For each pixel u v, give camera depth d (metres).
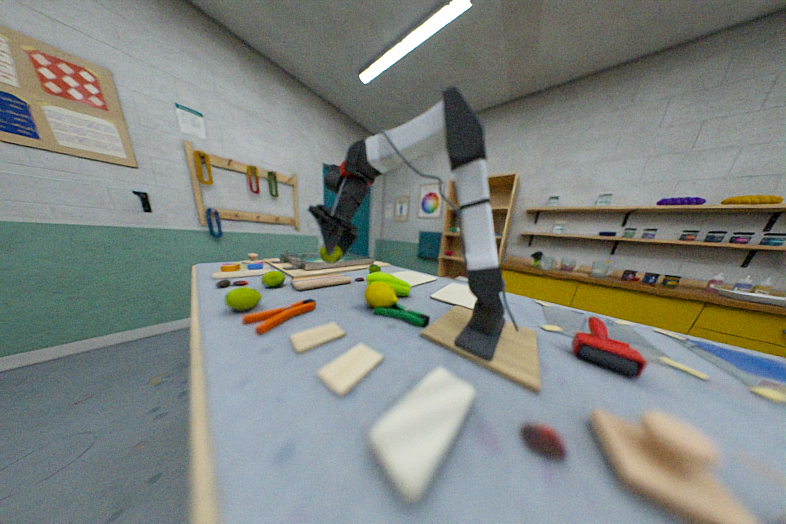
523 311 0.524
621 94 1.379
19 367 1.006
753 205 1.028
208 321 0.322
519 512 0.119
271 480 0.125
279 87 1.717
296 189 2.060
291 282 0.607
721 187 1.170
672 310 1.094
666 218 1.346
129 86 1.096
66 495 0.565
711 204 1.206
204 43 1.290
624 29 1.132
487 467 0.145
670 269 1.375
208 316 0.339
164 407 0.882
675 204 1.243
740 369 0.328
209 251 1.595
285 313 0.348
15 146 0.881
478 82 1.676
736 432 0.187
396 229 3.233
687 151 1.232
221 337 0.281
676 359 0.327
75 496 0.566
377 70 1.581
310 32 1.350
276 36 1.394
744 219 1.134
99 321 1.203
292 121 1.878
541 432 0.163
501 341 0.327
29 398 0.847
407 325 0.383
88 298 1.150
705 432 0.185
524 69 1.495
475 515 0.117
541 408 0.204
